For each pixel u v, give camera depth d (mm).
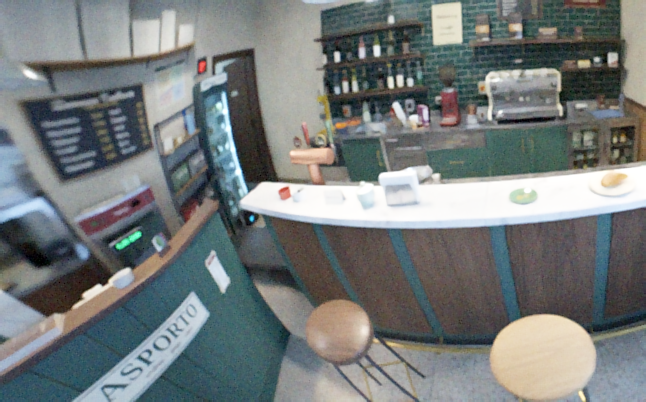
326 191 884
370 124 2875
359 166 2514
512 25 2931
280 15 2328
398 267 1045
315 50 2612
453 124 2715
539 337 732
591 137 3065
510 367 613
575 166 3096
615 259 1237
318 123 2835
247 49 2102
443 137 2620
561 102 3375
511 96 2867
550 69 3186
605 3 3173
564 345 702
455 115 2829
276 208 751
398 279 1062
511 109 2818
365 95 2717
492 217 919
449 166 2708
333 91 2789
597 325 1397
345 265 994
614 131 3132
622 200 1011
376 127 2899
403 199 951
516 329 761
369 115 2902
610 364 1176
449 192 1072
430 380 973
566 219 1124
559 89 2783
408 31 2836
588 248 1187
